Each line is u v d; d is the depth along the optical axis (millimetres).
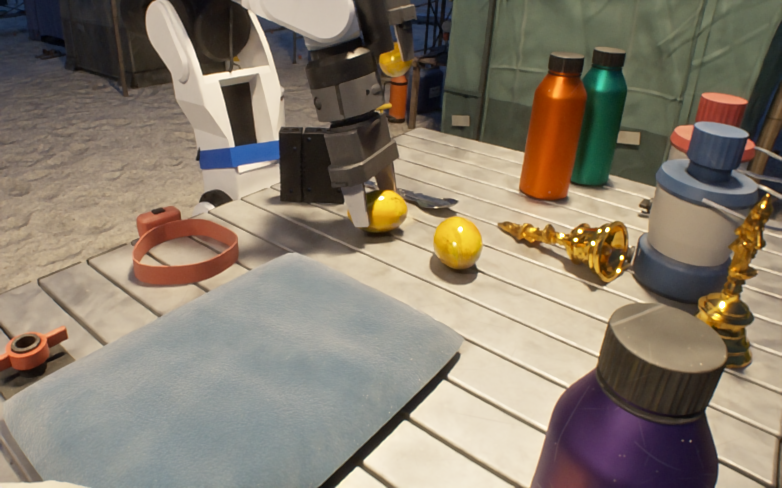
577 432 240
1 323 582
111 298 620
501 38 2359
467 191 887
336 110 668
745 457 421
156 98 4258
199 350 496
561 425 250
